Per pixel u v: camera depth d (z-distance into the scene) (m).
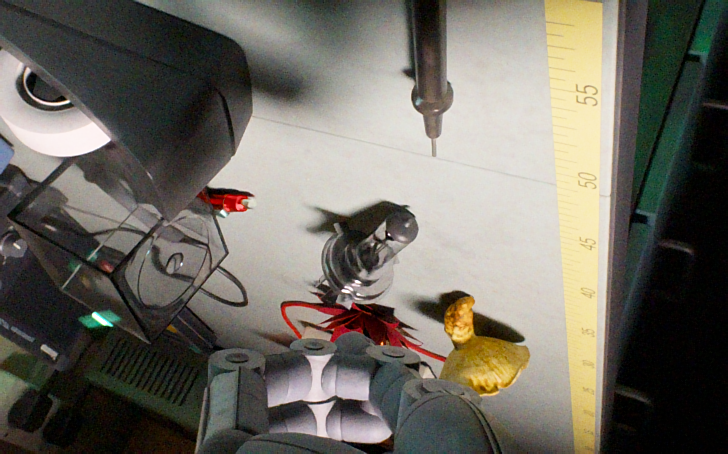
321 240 0.462
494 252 0.372
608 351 0.426
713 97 1.085
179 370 0.940
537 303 0.404
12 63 0.318
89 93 0.295
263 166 0.402
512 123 0.273
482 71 0.255
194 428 0.897
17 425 0.921
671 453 3.239
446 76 0.256
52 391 1.049
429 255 0.411
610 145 0.260
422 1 0.221
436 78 0.251
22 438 0.963
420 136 0.308
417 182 0.343
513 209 0.327
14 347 0.970
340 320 0.535
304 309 0.619
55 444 0.986
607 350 0.421
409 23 0.249
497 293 0.416
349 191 0.383
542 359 0.477
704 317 2.057
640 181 0.702
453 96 0.265
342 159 0.356
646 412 0.761
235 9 0.286
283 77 0.314
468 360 0.435
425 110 0.264
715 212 1.627
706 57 0.759
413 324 0.529
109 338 0.995
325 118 0.329
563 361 0.464
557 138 0.269
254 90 0.334
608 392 0.505
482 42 0.242
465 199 0.338
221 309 0.755
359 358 0.242
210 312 0.791
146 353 0.968
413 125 0.303
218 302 0.733
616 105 0.241
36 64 0.299
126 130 0.290
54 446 1.018
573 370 0.470
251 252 0.545
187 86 0.292
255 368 0.226
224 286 0.668
